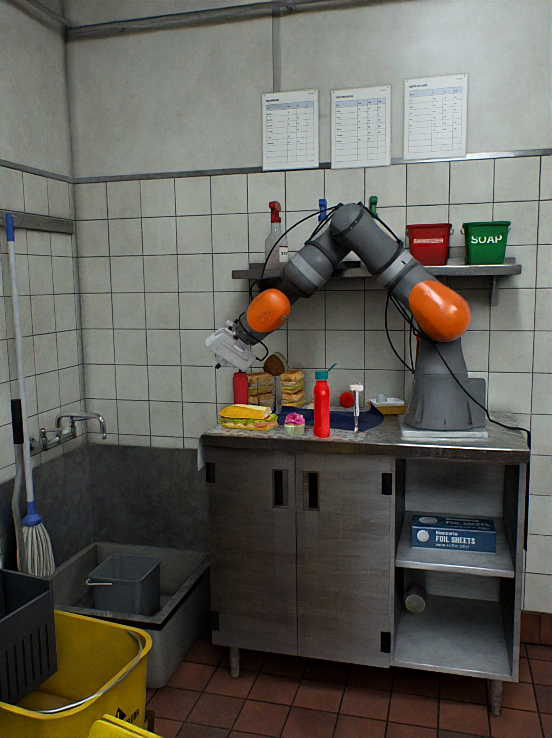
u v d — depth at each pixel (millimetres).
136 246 2742
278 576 2186
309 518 2131
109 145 2712
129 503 2905
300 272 2123
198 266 2682
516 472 2036
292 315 2608
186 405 2779
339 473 2084
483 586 2528
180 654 2428
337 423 2280
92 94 2702
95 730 1205
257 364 2673
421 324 2085
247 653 2500
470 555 2138
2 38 2326
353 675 2350
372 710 2158
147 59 2622
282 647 2218
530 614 2516
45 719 1521
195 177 2636
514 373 2421
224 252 2647
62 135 2695
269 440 2104
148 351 2791
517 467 2010
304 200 2535
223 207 2622
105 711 1650
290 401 2525
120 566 2788
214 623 2265
